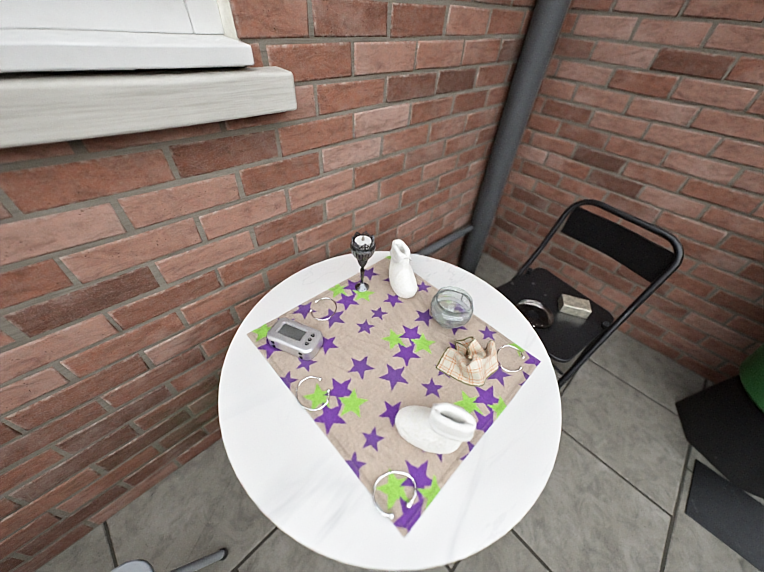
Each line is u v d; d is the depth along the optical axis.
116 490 0.949
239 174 0.699
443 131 1.135
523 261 1.975
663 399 1.446
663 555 1.038
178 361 0.849
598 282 1.700
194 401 0.976
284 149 0.739
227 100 0.558
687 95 1.181
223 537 0.975
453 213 1.538
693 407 1.343
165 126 0.517
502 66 1.179
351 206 1.006
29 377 0.628
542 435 0.565
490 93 1.216
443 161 1.237
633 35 1.214
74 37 0.444
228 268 0.804
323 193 0.895
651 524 1.094
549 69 1.438
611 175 1.446
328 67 0.710
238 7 0.546
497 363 0.660
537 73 1.173
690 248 1.363
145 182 0.584
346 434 0.539
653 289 1.028
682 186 1.297
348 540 0.438
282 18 0.599
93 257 0.590
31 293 0.560
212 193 0.677
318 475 0.492
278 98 0.617
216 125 0.616
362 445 0.528
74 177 0.516
